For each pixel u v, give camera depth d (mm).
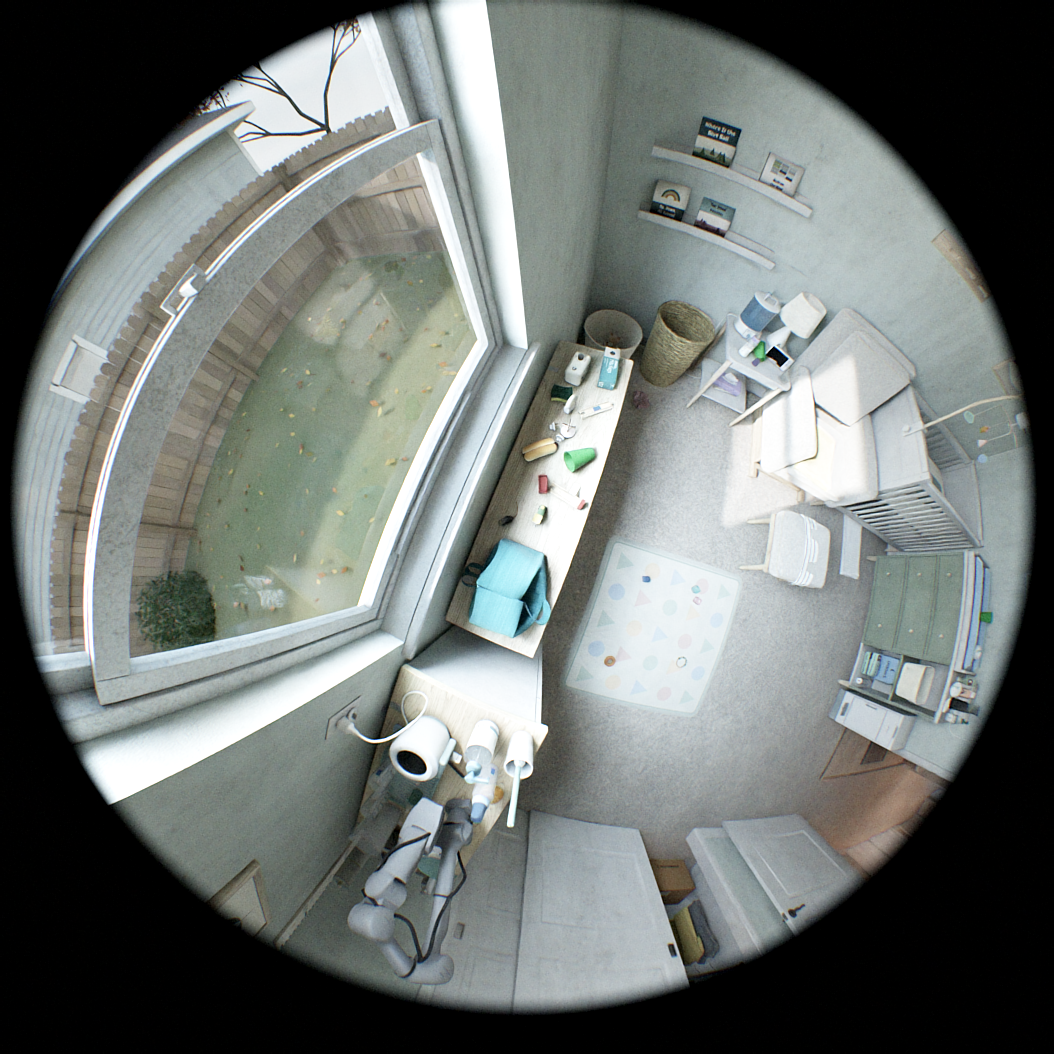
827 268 558
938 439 627
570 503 937
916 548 880
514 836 941
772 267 705
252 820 136
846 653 1117
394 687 645
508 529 948
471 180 290
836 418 1088
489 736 501
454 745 528
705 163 451
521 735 541
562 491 945
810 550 990
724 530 1446
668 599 1399
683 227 771
